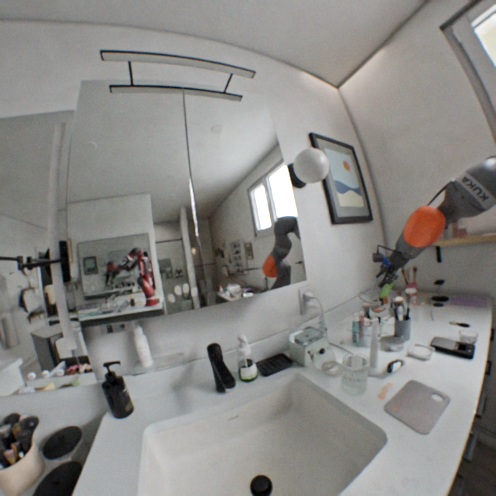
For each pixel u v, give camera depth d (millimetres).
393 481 150
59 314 395
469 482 346
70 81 446
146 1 456
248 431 440
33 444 277
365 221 954
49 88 417
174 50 610
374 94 843
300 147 806
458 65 435
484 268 521
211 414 415
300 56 829
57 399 366
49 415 348
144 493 207
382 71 743
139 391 466
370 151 1003
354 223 905
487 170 266
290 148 779
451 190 357
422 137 682
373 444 252
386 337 548
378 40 662
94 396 412
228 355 584
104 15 461
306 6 536
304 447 358
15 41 354
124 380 415
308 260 752
